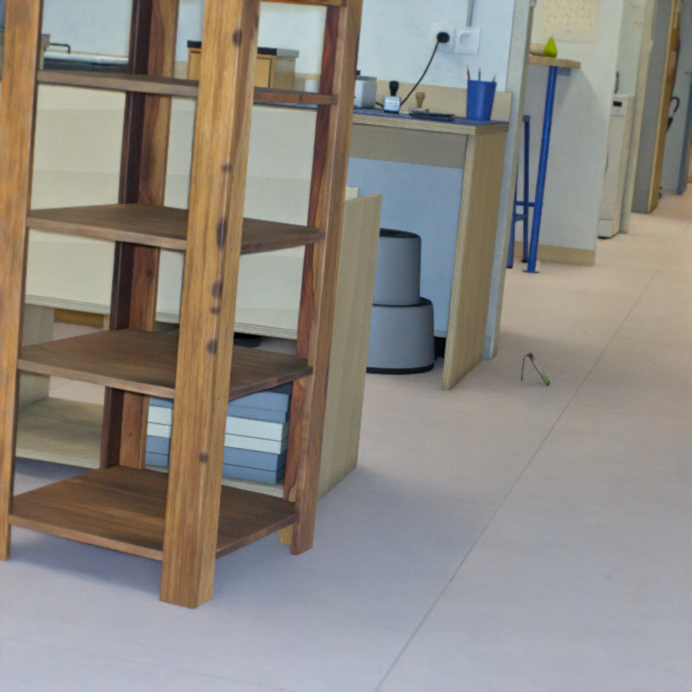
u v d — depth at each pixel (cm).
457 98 524.3
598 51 822.7
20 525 285.7
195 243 264.9
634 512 361.8
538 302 684.5
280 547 312.1
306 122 319.1
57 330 517.1
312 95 284.0
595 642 275.2
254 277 326.0
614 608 294.1
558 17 825.0
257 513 302.2
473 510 351.2
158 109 314.8
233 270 267.7
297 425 310.1
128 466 326.8
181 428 269.9
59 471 351.2
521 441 421.7
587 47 823.8
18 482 339.6
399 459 390.4
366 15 530.5
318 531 325.0
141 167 317.8
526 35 518.8
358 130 531.3
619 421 458.1
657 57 1199.9
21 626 257.7
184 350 268.0
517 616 284.9
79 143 331.0
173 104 325.1
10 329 281.8
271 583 290.4
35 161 333.9
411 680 250.6
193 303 266.3
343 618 275.7
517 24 518.8
